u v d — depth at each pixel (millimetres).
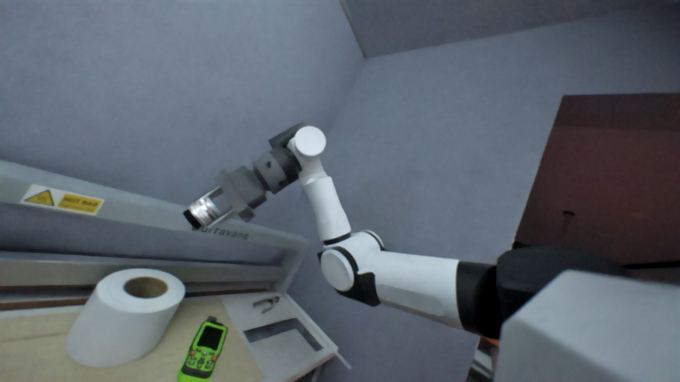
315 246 987
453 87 889
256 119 873
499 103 760
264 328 629
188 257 819
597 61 643
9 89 441
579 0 672
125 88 566
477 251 636
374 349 693
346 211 962
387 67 1168
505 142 702
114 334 351
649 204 1368
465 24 882
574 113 700
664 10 600
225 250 933
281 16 833
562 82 674
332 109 1204
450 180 756
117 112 568
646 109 594
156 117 631
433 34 980
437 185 775
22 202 331
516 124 704
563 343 90
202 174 773
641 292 93
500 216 636
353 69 1245
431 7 880
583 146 1182
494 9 791
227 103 771
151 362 393
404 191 839
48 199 349
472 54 897
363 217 900
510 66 787
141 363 384
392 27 1039
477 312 237
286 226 1149
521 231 3008
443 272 270
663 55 567
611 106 628
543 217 2259
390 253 358
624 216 1605
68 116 508
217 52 703
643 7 626
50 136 496
